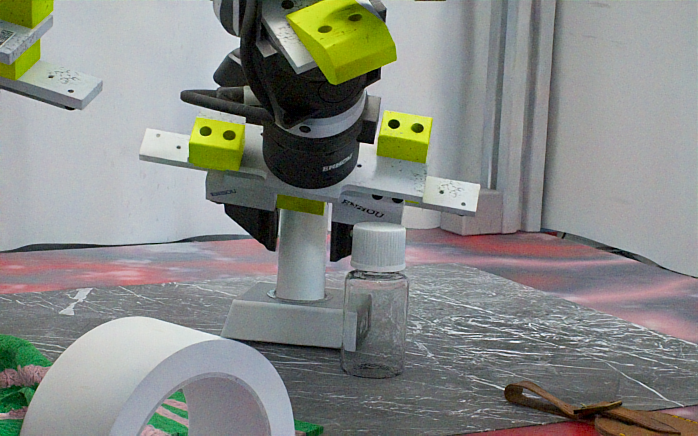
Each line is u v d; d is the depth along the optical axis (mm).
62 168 1458
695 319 1310
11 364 1005
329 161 1077
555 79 1622
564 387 1106
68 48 1443
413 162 1111
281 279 1186
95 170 1462
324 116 1039
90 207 1468
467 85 1642
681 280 1444
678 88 1474
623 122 1551
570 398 1082
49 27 887
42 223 1462
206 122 1095
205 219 1531
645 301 1361
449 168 1632
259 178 1112
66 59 1444
